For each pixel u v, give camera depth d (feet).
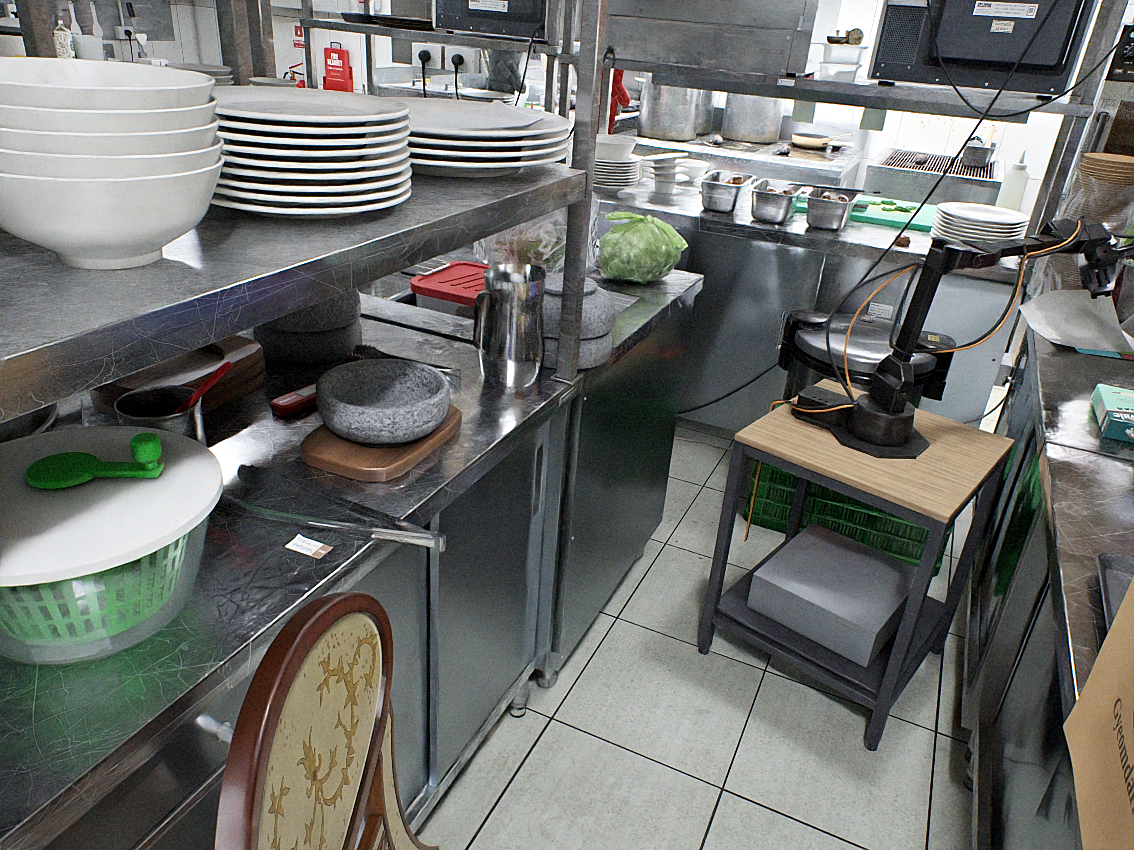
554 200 4.127
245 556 3.236
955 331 8.657
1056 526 4.209
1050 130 14.010
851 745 6.295
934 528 5.410
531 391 4.789
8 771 2.324
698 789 5.832
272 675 2.146
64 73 2.524
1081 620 3.543
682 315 6.972
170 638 2.814
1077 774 2.817
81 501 2.595
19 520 2.491
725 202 9.408
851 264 8.760
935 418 6.664
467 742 5.318
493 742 6.061
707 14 8.536
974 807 5.305
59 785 2.295
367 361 4.231
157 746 2.556
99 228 2.213
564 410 5.188
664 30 8.740
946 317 8.642
